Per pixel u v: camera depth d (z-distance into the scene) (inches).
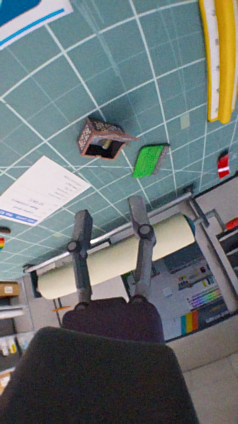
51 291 26.07
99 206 20.73
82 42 6.71
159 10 5.88
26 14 4.77
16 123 9.26
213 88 10.56
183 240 22.05
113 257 23.93
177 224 22.25
